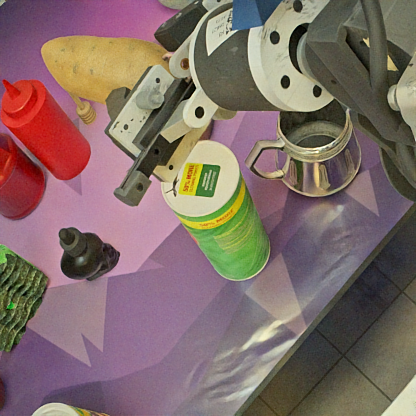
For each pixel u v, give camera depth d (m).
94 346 0.626
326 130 0.668
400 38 0.194
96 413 0.572
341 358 1.398
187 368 0.620
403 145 0.243
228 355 0.623
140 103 0.270
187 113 0.269
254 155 0.560
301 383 1.386
